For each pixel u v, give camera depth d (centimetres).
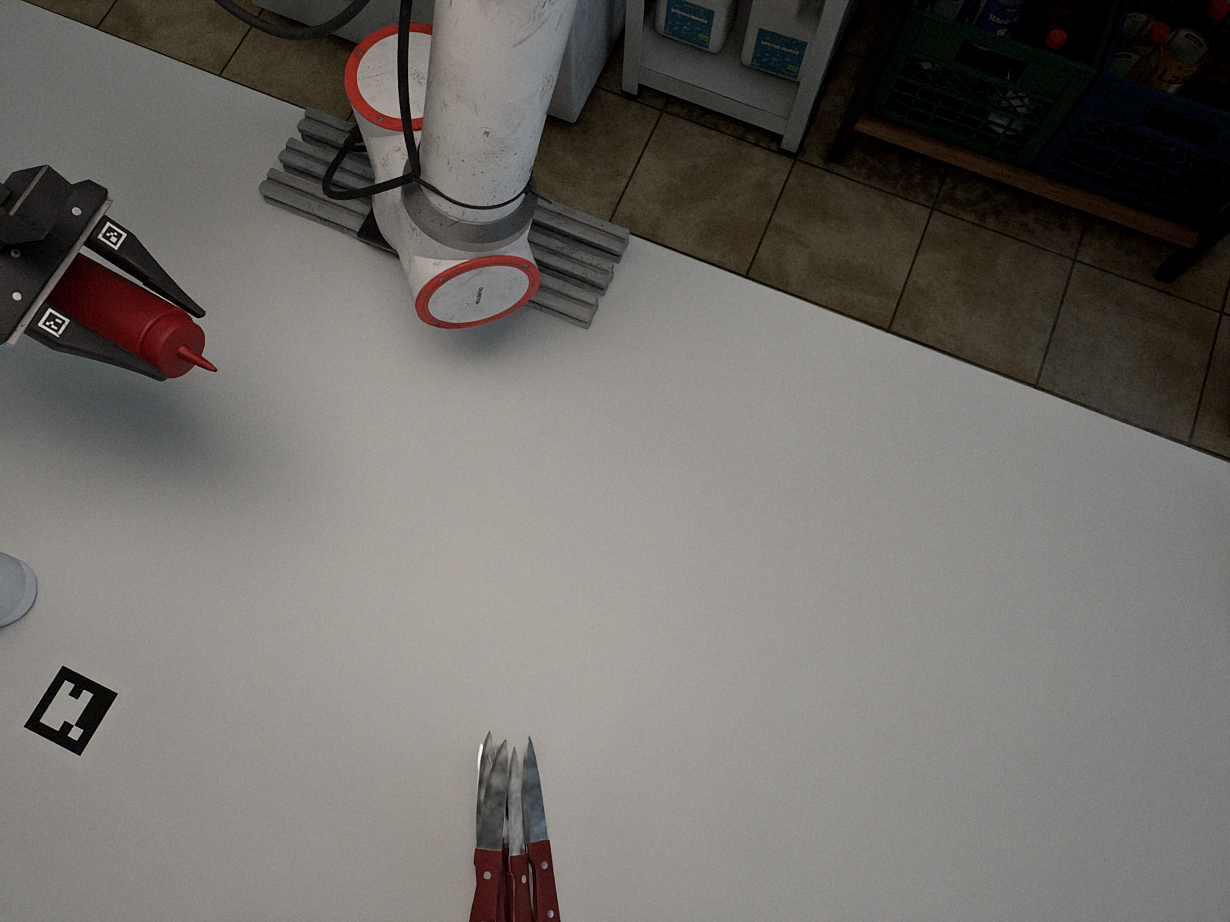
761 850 91.1
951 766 93.7
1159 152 190.4
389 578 98.3
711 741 94.0
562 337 106.9
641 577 98.8
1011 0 190.3
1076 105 171.4
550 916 87.8
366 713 94.3
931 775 93.4
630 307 108.1
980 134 191.1
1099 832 92.1
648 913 89.3
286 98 208.6
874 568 99.5
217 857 90.1
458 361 105.8
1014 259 199.5
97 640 96.0
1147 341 194.3
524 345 106.5
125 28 213.4
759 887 90.1
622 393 104.9
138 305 71.1
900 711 95.2
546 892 88.4
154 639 96.1
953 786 93.1
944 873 90.7
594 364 105.9
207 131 114.2
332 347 106.0
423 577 98.4
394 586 98.1
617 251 107.1
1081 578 99.5
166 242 109.6
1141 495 102.4
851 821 92.0
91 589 97.5
